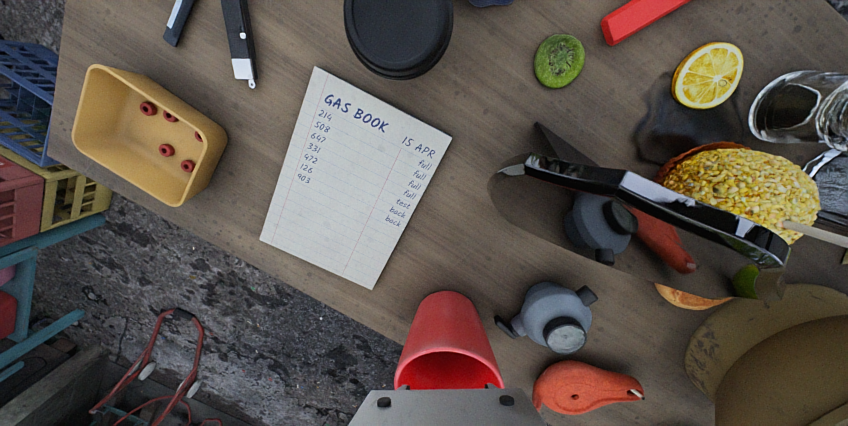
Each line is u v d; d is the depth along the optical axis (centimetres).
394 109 26.2
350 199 29.6
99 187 133.4
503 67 25.2
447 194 29.7
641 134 26.4
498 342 36.1
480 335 27.5
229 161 30.0
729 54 23.4
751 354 27.3
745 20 22.9
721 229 10.4
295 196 29.9
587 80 25.1
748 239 10.1
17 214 108.4
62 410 171.5
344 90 25.9
